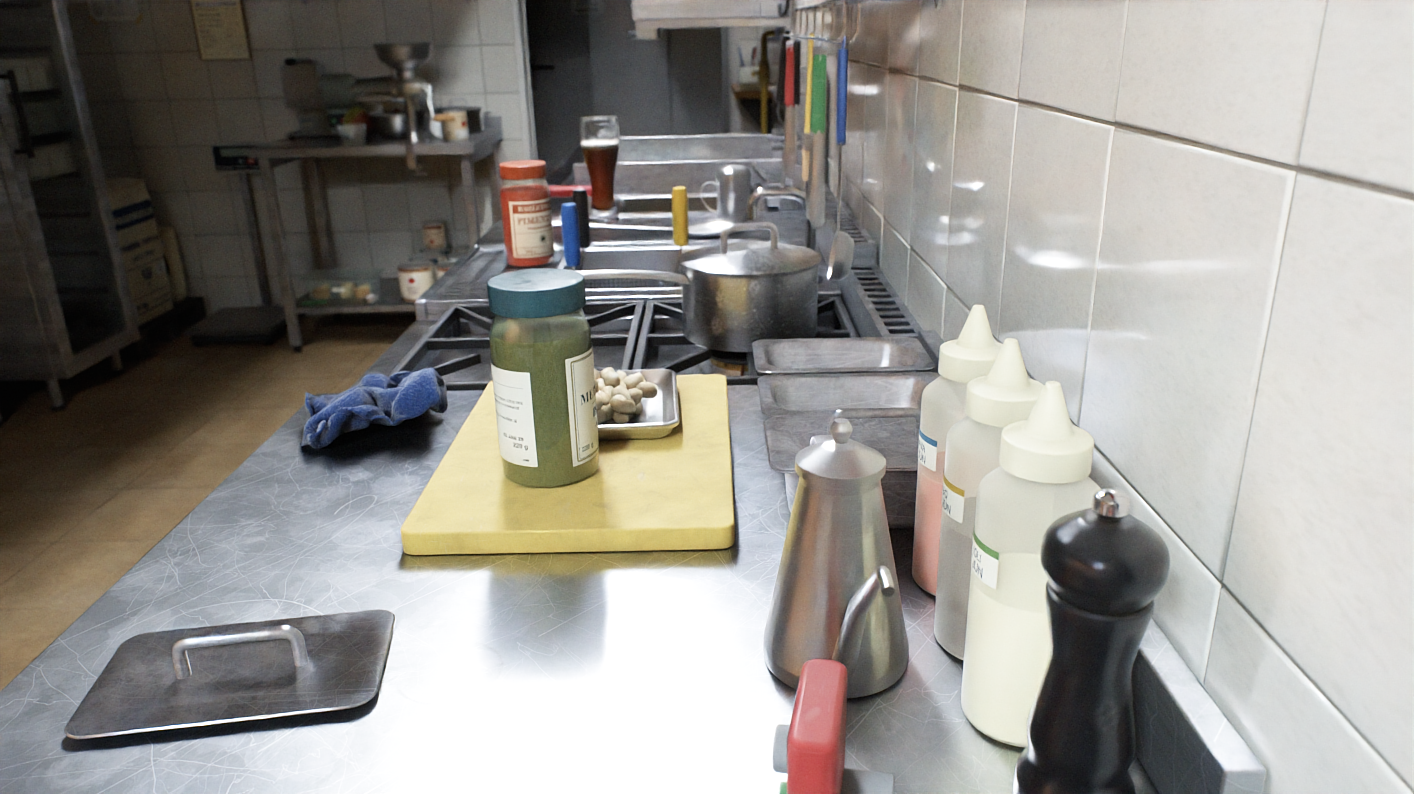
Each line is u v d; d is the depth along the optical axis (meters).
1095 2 0.641
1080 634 0.457
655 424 0.913
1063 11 0.699
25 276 3.465
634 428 0.912
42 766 0.559
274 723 0.590
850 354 1.059
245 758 0.562
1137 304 0.586
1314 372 0.415
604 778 0.541
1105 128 0.629
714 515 0.785
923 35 1.150
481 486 0.843
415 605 0.708
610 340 1.315
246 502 0.869
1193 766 0.482
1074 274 0.688
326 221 4.603
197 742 0.575
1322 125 0.406
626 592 0.718
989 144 0.889
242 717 0.585
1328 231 0.404
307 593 0.726
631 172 2.407
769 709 0.593
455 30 4.378
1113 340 0.622
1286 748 0.441
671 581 0.731
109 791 0.539
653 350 1.411
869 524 0.583
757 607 0.696
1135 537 0.445
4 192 3.365
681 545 0.772
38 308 3.514
